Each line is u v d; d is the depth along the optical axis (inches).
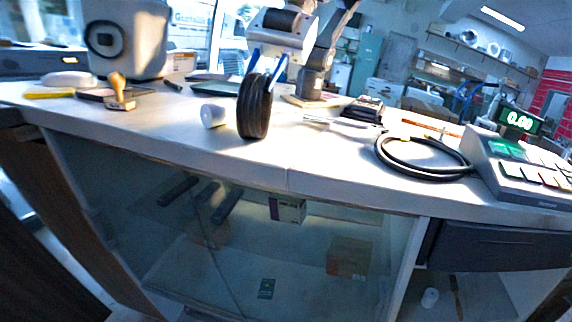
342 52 195.16
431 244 15.19
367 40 182.07
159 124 6.82
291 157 10.70
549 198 16.72
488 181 16.55
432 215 13.36
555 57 238.72
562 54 219.07
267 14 8.94
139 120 5.89
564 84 220.58
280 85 24.96
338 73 187.42
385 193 11.85
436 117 67.59
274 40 10.10
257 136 10.14
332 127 17.00
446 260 15.38
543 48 229.45
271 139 11.49
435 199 12.85
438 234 15.27
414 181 13.56
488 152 18.28
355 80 197.38
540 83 262.14
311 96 20.26
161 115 7.55
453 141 26.10
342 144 14.69
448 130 28.25
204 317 16.58
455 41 209.54
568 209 17.88
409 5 189.21
